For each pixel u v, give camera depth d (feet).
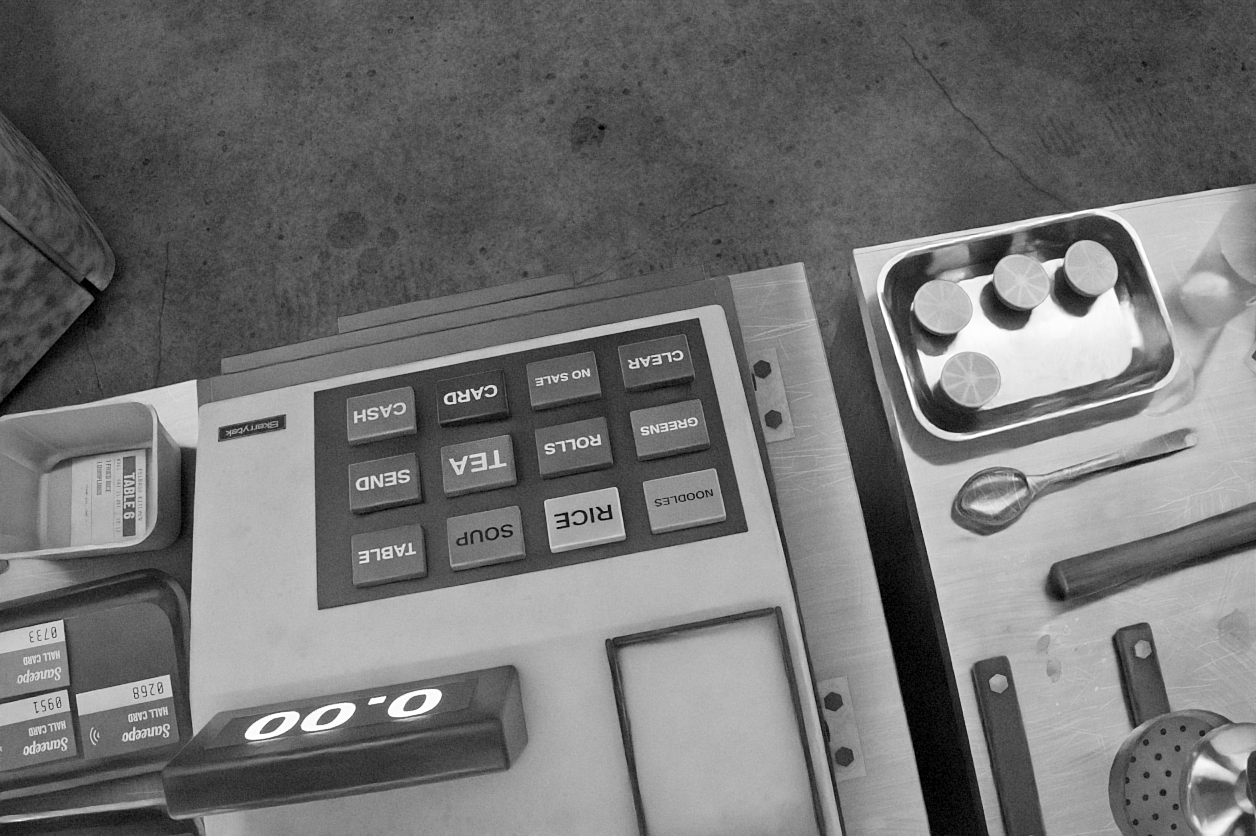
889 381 3.045
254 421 2.606
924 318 2.993
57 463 3.086
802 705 2.216
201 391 2.757
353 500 2.441
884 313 2.993
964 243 3.037
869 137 6.522
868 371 3.249
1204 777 1.885
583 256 6.395
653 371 2.541
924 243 3.148
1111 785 2.189
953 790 3.051
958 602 2.880
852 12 6.760
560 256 6.401
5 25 7.082
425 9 6.901
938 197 6.402
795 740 2.199
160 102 6.824
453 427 2.545
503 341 2.756
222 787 1.932
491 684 2.142
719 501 2.362
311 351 2.821
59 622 2.947
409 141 6.648
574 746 2.214
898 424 3.013
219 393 2.754
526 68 6.746
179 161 6.698
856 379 3.445
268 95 6.790
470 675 2.223
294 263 6.469
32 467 3.038
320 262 6.463
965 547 2.917
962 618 2.868
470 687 2.132
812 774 2.143
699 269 2.832
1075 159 6.436
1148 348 3.012
